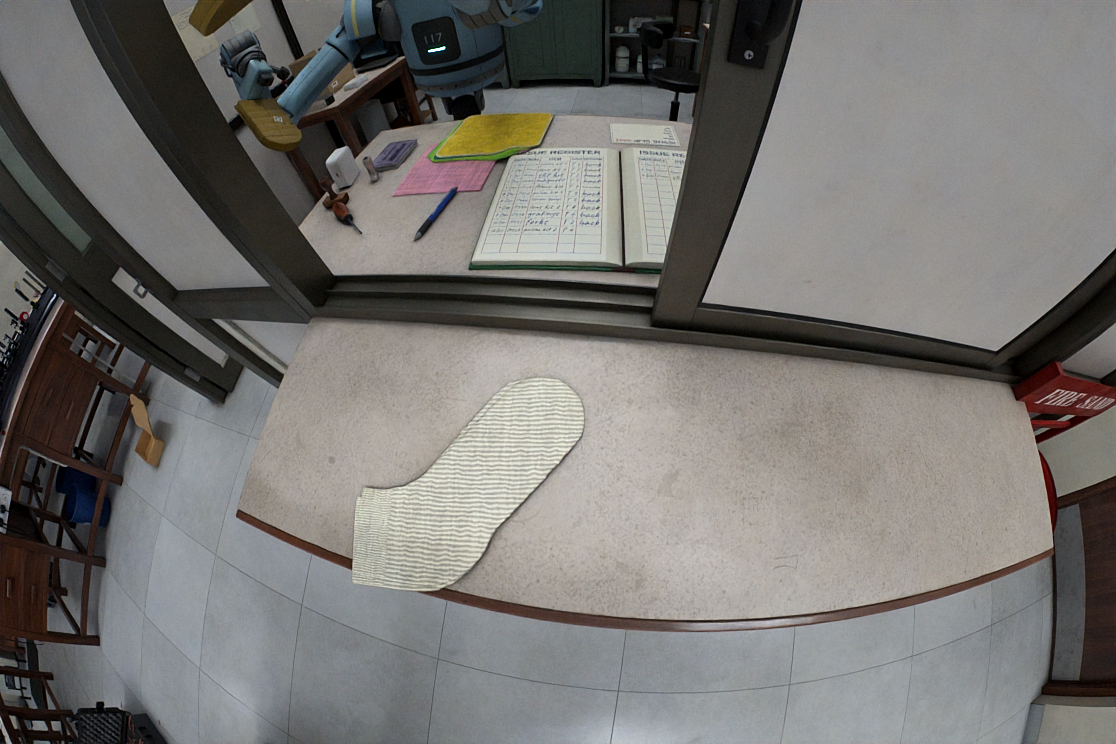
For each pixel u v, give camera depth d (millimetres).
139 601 816
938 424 325
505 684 865
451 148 630
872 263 255
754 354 388
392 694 826
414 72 830
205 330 551
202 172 213
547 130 663
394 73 1738
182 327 1091
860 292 290
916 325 309
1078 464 632
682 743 734
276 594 967
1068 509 684
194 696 653
